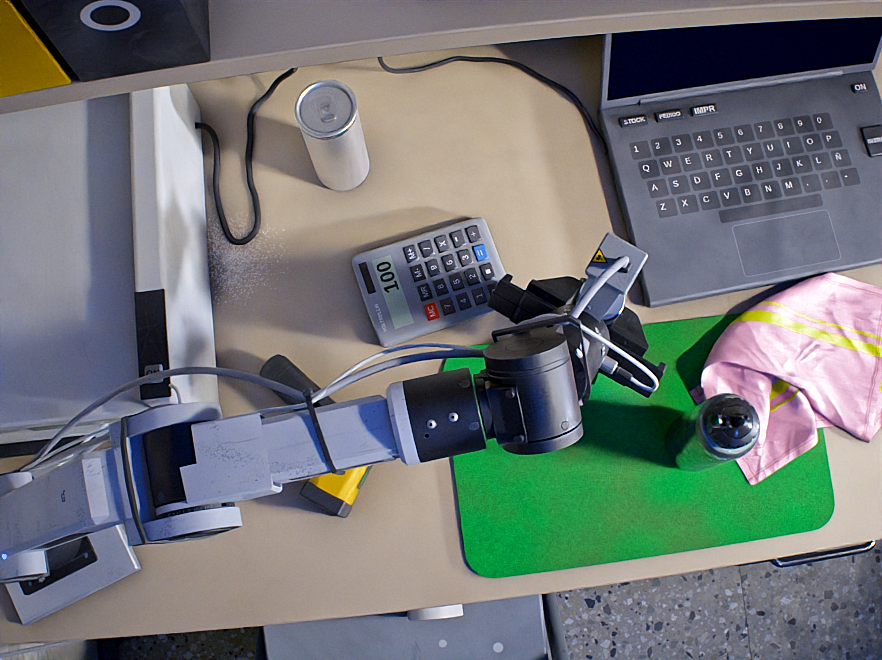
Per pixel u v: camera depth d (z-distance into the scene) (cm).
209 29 52.0
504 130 111.5
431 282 106.3
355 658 128.3
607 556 101.8
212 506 70.5
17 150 94.9
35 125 95.4
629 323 87.4
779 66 107.8
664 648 172.1
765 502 102.8
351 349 106.6
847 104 110.4
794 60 107.3
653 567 101.9
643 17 52.4
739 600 173.7
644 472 103.5
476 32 52.2
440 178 110.4
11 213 93.6
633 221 107.5
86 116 95.5
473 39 52.9
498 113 111.9
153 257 88.9
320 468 69.5
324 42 51.8
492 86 112.6
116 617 100.8
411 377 105.9
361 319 107.2
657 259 106.6
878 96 110.6
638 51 102.5
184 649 172.1
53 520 74.9
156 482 70.9
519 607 129.7
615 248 78.2
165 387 86.5
